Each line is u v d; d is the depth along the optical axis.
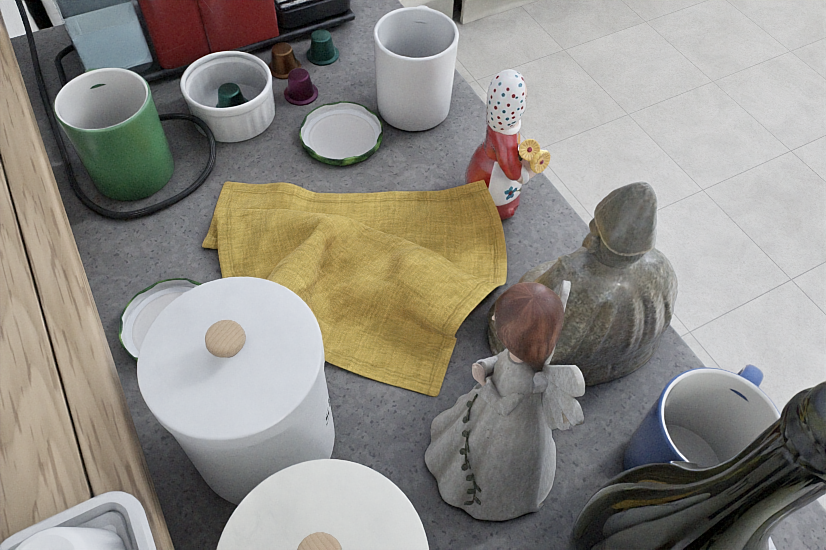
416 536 0.358
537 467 0.472
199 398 0.397
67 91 0.616
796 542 0.502
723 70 2.190
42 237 0.495
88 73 0.624
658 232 1.818
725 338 1.643
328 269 0.611
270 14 0.756
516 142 0.593
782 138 2.025
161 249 0.634
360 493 0.369
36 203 0.513
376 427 0.543
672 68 2.189
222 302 0.433
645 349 0.551
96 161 0.615
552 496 0.516
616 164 1.951
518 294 0.376
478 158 0.628
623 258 0.459
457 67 2.167
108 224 0.649
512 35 2.263
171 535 0.494
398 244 0.618
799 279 1.744
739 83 2.157
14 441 0.411
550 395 0.410
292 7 0.774
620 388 0.567
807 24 2.334
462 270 0.586
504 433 0.438
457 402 0.544
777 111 2.090
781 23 2.334
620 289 0.484
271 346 0.416
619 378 0.572
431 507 0.510
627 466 0.516
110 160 0.614
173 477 0.517
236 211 0.644
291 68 0.766
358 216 0.660
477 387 0.430
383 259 0.612
